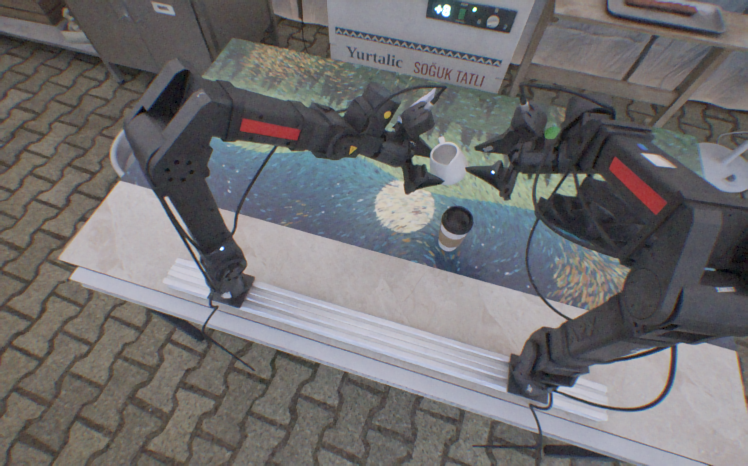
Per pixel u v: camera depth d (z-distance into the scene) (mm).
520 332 734
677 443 644
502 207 879
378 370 697
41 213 1705
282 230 837
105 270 781
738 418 666
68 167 1838
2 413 1304
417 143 724
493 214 869
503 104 1053
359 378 1382
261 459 1249
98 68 2206
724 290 316
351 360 704
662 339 363
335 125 537
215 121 389
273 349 1427
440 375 691
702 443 645
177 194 448
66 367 1382
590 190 901
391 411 1329
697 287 317
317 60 1132
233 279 642
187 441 1272
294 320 706
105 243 813
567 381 587
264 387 1361
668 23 1368
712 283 320
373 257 809
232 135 433
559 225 855
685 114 2113
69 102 2061
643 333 355
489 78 1449
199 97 372
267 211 861
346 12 1395
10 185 1778
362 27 1426
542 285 783
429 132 994
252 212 858
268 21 2117
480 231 845
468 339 725
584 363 505
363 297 763
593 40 2009
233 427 1294
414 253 815
